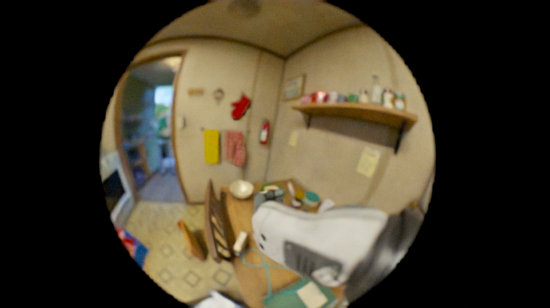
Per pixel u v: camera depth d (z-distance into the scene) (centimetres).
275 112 120.2
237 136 105.4
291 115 95.6
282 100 104.9
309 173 77.4
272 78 99.5
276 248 5.4
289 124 99.5
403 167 18.5
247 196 56.4
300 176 87.0
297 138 89.8
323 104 43.2
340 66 39.9
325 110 49.5
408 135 15.0
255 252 28.6
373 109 21.8
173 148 79.3
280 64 94.4
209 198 37.5
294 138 93.1
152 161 132.6
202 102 79.2
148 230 43.9
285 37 53.1
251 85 93.8
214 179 116.9
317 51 51.0
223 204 50.8
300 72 75.7
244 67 81.1
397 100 12.2
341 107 35.5
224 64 70.8
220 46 57.6
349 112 37.2
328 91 54.8
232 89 87.3
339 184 53.2
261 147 130.9
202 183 110.7
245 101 95.4
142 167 109.2
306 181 80.2
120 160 37.0
